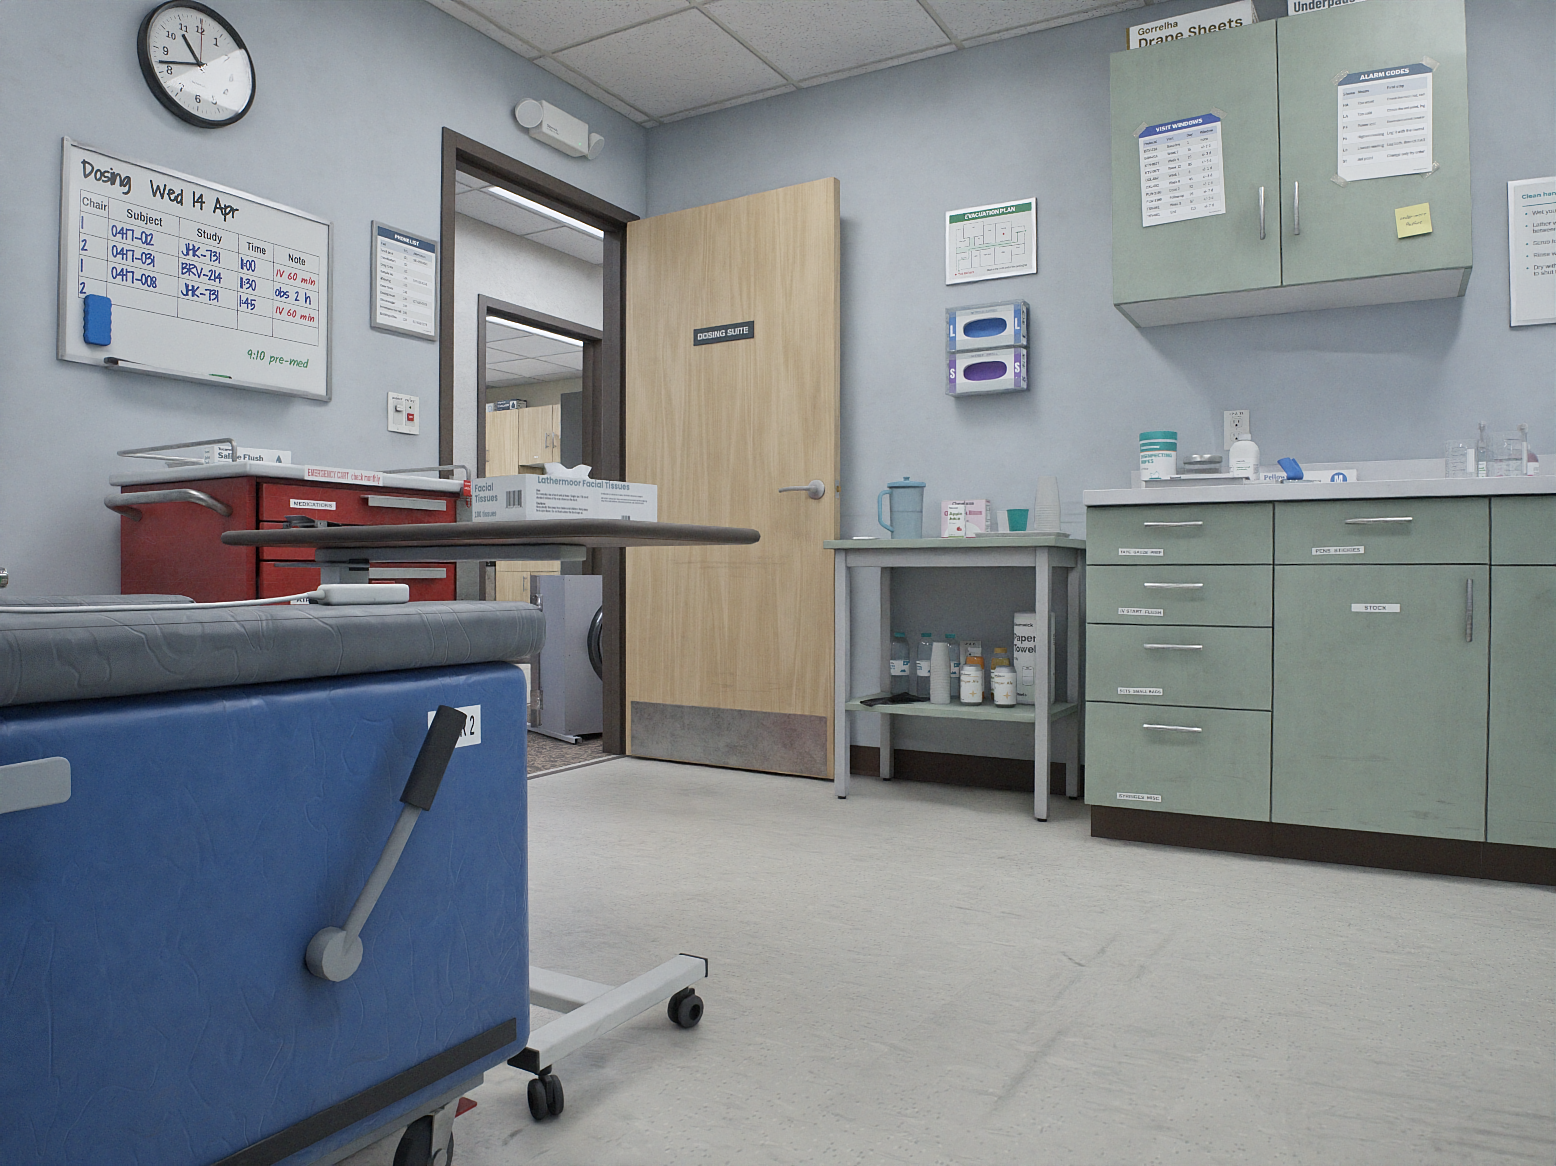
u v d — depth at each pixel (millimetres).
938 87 3556
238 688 889
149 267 2467
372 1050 983
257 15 2702
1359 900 2232
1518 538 2267
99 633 763
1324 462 2988
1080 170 3323
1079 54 3318
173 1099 814
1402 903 2205
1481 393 2791
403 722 1017
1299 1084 1419
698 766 3872
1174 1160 1237
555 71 3655
